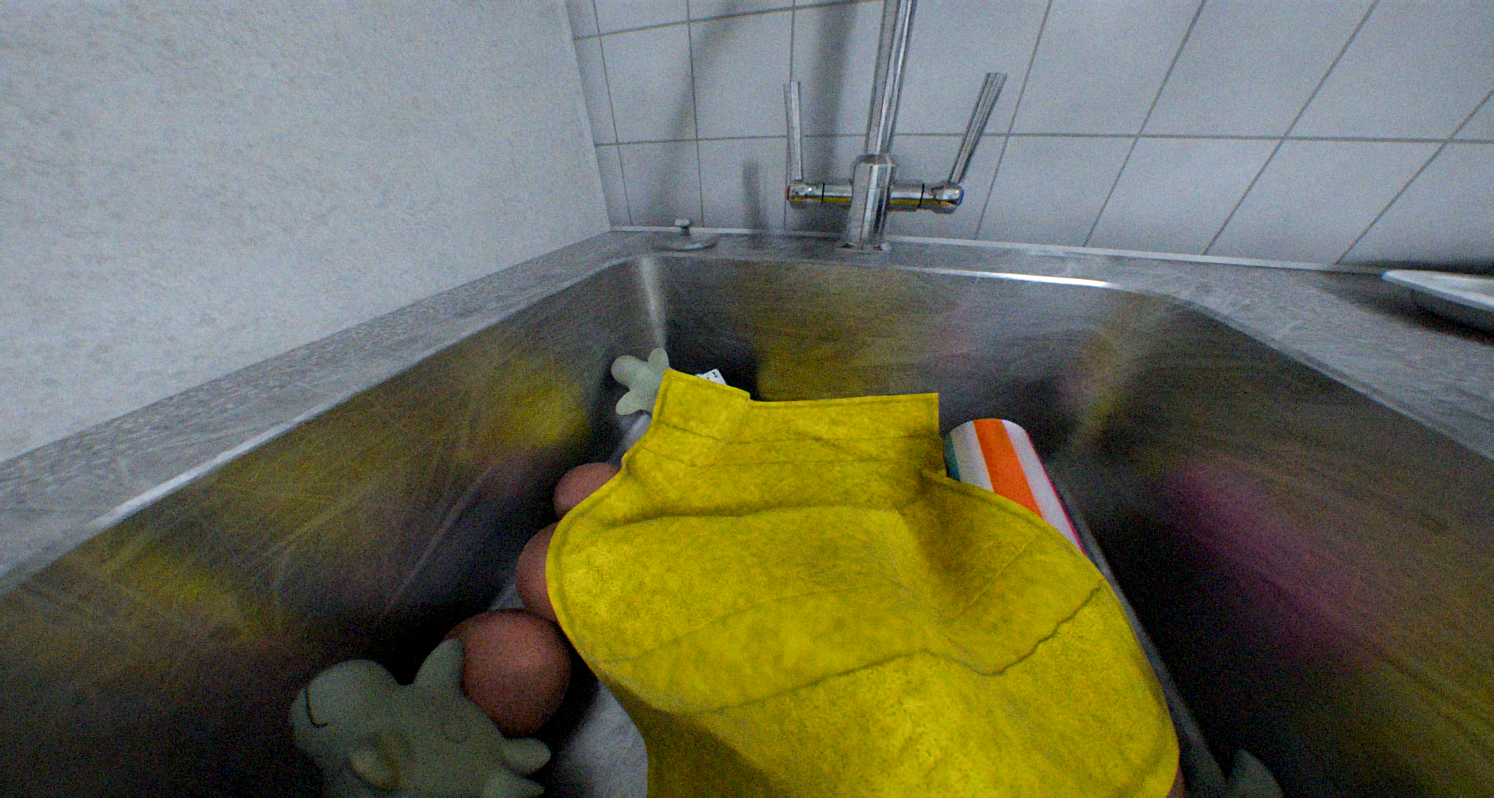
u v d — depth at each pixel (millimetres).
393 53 230
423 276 275
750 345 370
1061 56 264
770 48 314
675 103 361
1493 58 201
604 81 367
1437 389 133
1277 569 154
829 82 316
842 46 299
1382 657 119
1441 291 188
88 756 81
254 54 174
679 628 153
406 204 255
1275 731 141
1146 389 243
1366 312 208
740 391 337
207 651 114
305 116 197
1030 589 172
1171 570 200
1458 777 99
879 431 366
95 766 80
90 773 78
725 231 422
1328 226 269
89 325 143
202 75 160
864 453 342
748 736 132
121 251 148
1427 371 150
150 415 145
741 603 149
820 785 110
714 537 192
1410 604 116
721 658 140
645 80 356
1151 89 258
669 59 340
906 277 293
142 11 142
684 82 348
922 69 293
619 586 175
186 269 166
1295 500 153
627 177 420
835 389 367
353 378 163
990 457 251
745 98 342
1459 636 105
